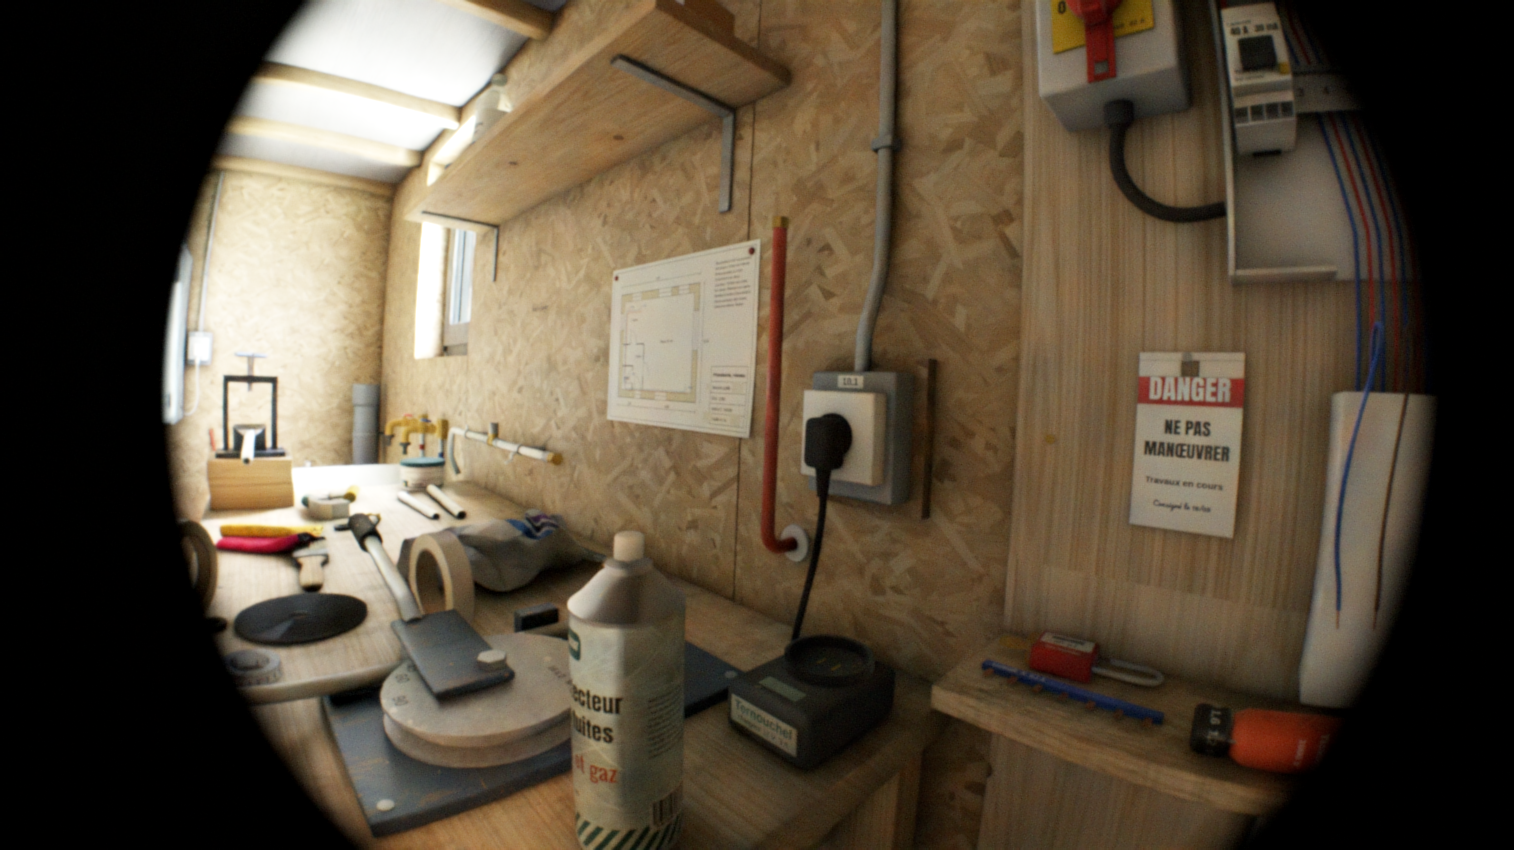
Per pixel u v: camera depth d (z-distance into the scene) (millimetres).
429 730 339
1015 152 479
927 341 536
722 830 323
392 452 2115
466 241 1862
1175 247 385
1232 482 354
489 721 360
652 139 827
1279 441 340
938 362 528
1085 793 412
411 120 1641
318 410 2121
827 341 619
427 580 580
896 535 556
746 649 580
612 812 285
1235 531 356
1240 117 305
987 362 496
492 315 1324
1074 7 349
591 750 287
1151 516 388
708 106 707
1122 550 406
